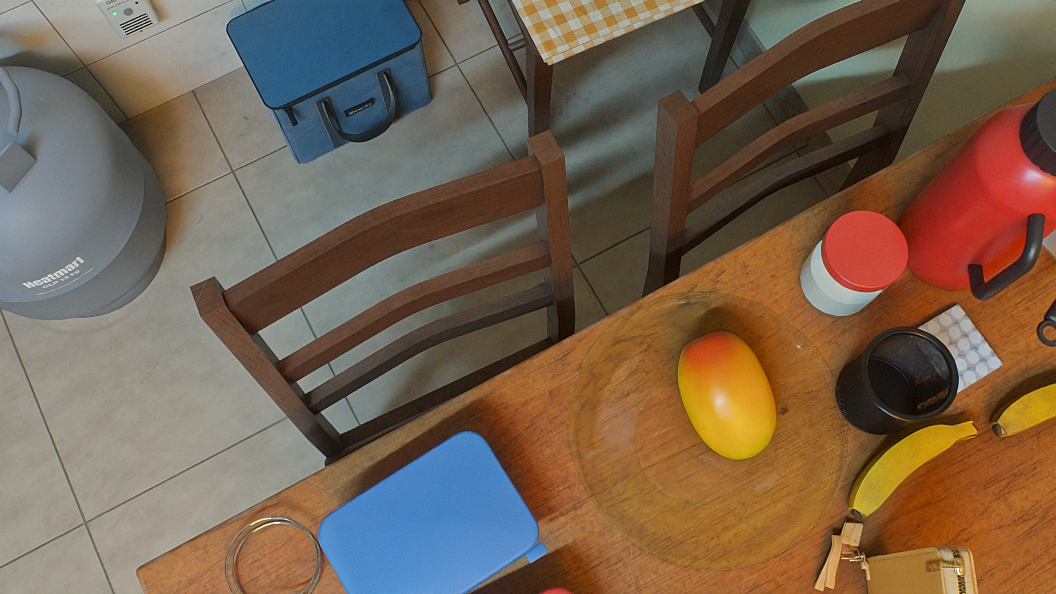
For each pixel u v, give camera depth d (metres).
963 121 1.476
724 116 1.013
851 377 0.956
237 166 1.924
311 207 1.896
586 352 1.022
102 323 1.826
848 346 1.023
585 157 1.927
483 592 0.948
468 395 1.008
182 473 1.740
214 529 0.968
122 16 1.657
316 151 1.895
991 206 0.870
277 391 1.066
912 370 0.992
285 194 1.905
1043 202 0.838
